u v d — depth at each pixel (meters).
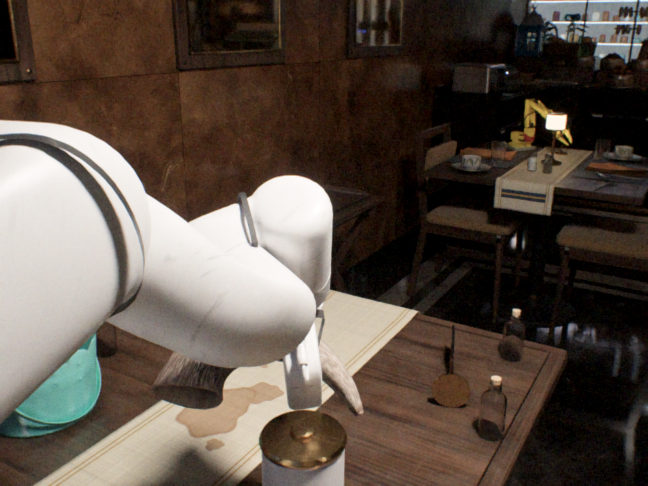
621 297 3.349
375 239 3.683
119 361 1.191
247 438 0.970
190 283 0.393
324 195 0.544
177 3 2.024
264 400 1.070
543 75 5.111
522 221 3.141
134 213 0.267
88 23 1.779
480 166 2.859
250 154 2.522
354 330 1.320
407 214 4.037
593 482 1.976
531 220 4.686
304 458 0.561
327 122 2.992
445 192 4.210
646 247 2.682
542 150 3.308
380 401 1.072
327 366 0.726
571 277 3.247
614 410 2.352
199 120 2.235
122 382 1.121
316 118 2.902
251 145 2.518
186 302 0.394
